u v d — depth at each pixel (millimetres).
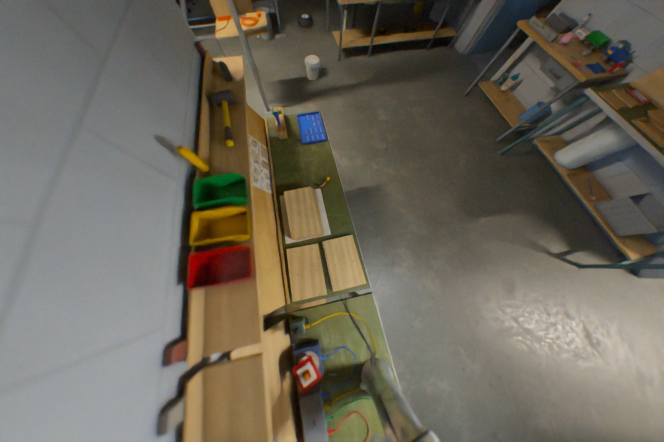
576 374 1417
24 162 228
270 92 2605
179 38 658
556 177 2113
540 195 2021
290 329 780
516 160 2198
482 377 1408
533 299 1621
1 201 205
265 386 414
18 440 183
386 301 1606
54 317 228
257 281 499
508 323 1549
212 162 643
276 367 663
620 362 1447
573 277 1694
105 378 266
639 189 1601
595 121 1771
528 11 2583
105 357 272
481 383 1394
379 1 2303
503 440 1272
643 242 1584
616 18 1534
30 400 196
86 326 258
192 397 378
